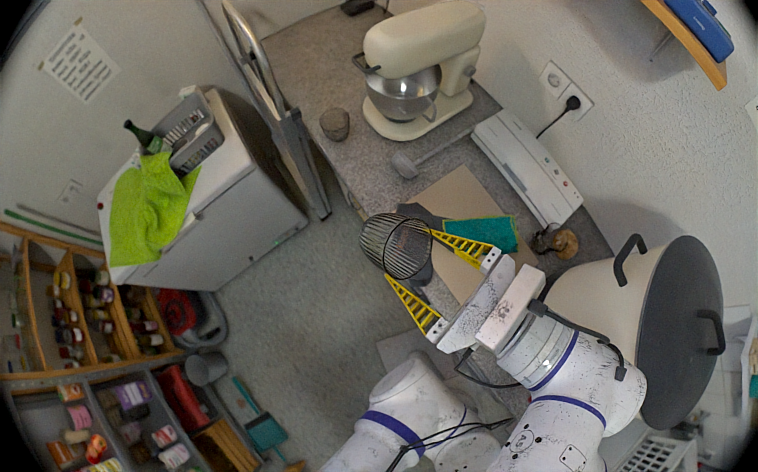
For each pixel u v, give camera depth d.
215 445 1.155
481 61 0.786
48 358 0.515
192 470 0.752
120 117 0.721
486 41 0.705
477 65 0.816
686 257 0.274
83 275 1.037
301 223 1.532
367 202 0.762
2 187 0.308
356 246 1.622
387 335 1.503
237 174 0.829
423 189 0.772
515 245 0.712
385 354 1.465
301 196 1.693
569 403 0.198
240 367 1.431
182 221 0.776
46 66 0.283
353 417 1.379
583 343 0.239
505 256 0.334
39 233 0.619
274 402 1.386
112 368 0.781
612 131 0.525
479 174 0.786
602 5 0.331
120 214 0.754
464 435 0.471
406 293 0.355
